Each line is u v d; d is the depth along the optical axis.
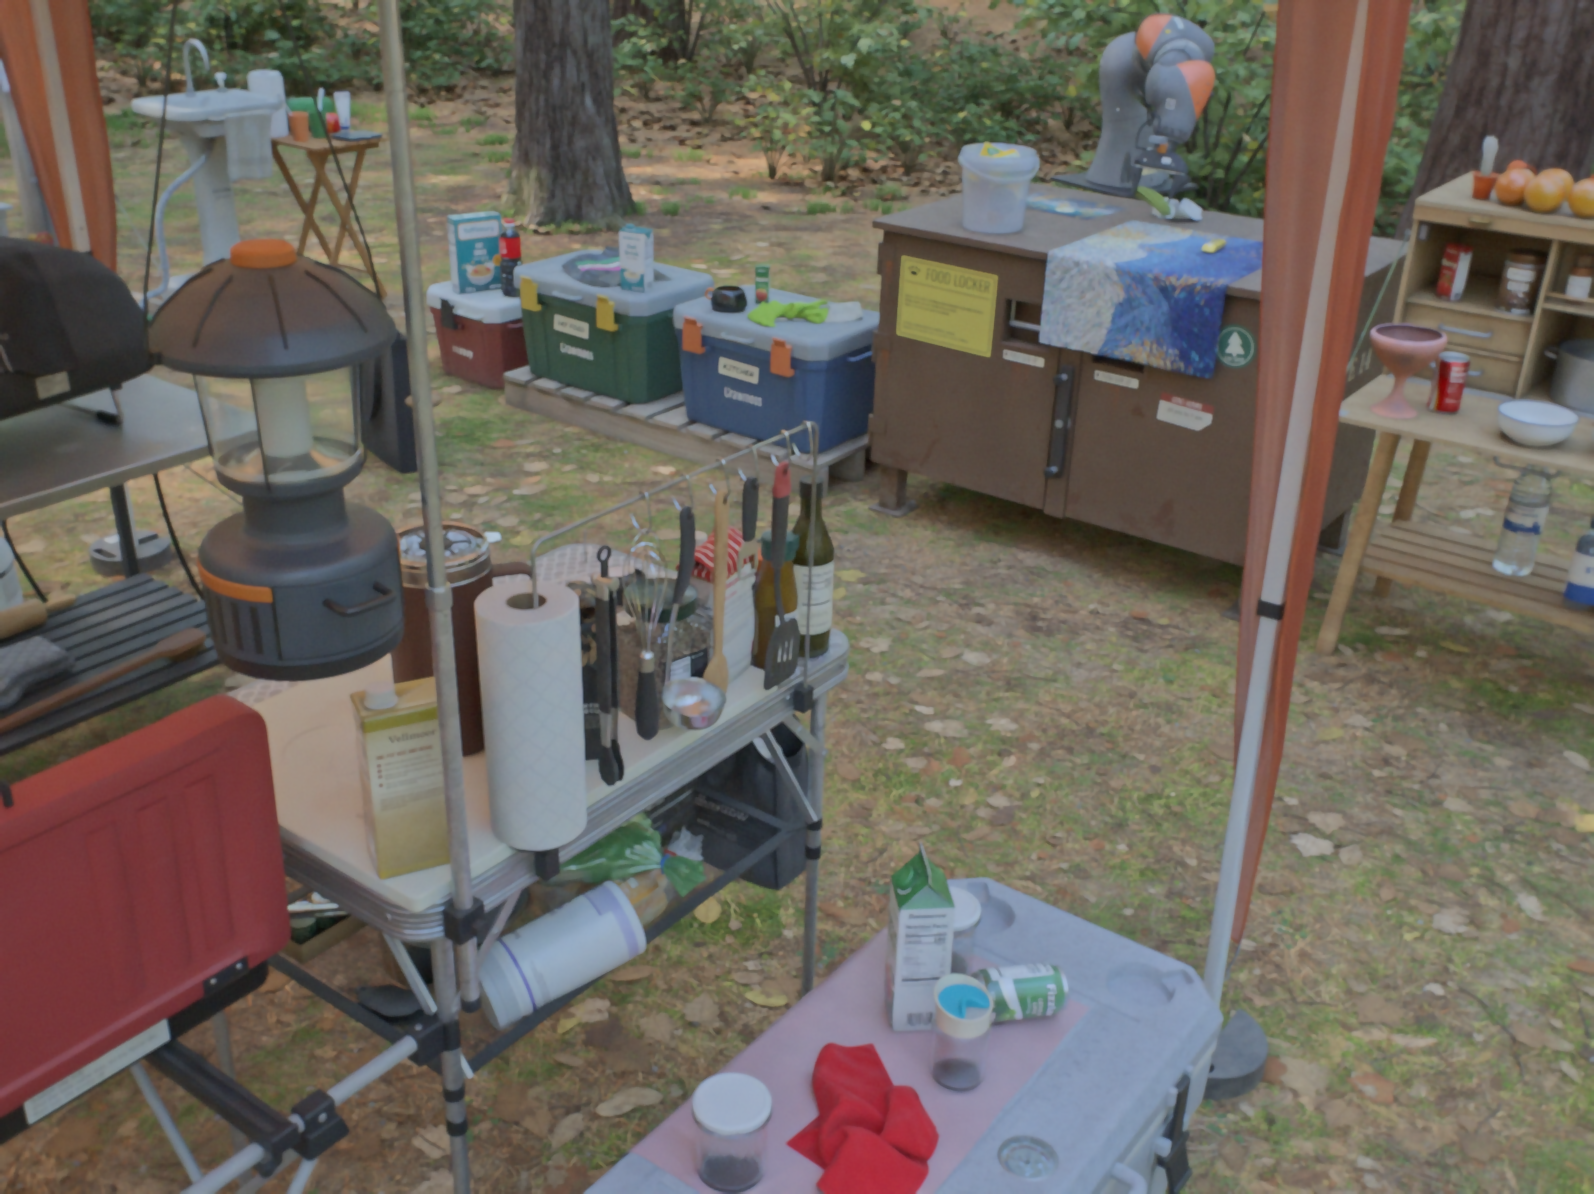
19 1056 1.446
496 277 5.607
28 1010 1.437
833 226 8.010
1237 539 3.974
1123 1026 1.973
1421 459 3.993
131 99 10.784
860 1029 1.953
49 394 2.856
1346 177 1.987
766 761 2.348
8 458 2.923
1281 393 2.174
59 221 3.825
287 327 1.237
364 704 1.569
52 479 2.838
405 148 1.293
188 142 5.897
